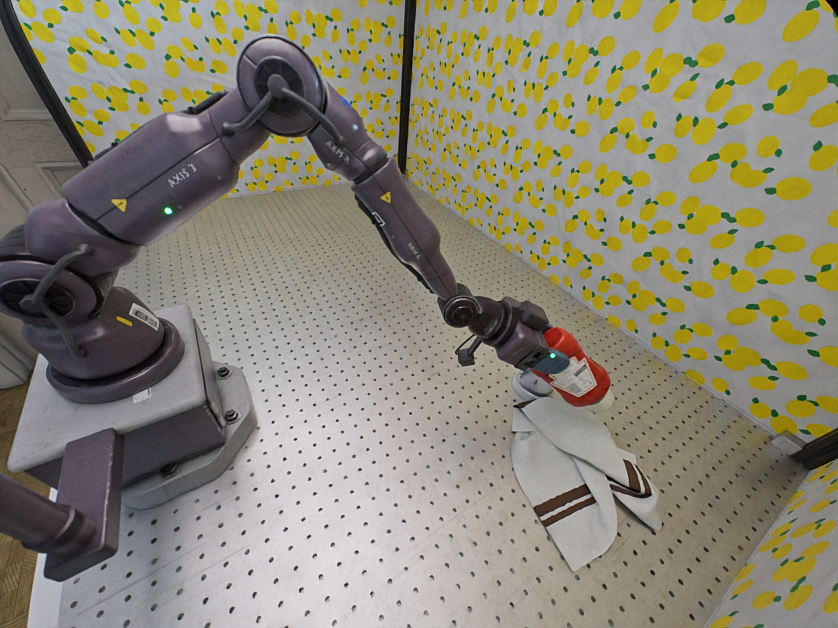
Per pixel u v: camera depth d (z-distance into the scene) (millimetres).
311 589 414
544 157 884
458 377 683
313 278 892
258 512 471
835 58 464
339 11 1058
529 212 981
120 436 374
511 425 610
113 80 906
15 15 760
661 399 687
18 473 1165
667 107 635
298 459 531
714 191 613
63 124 895
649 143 675
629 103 684
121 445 370
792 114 514
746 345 640
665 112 639
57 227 292
